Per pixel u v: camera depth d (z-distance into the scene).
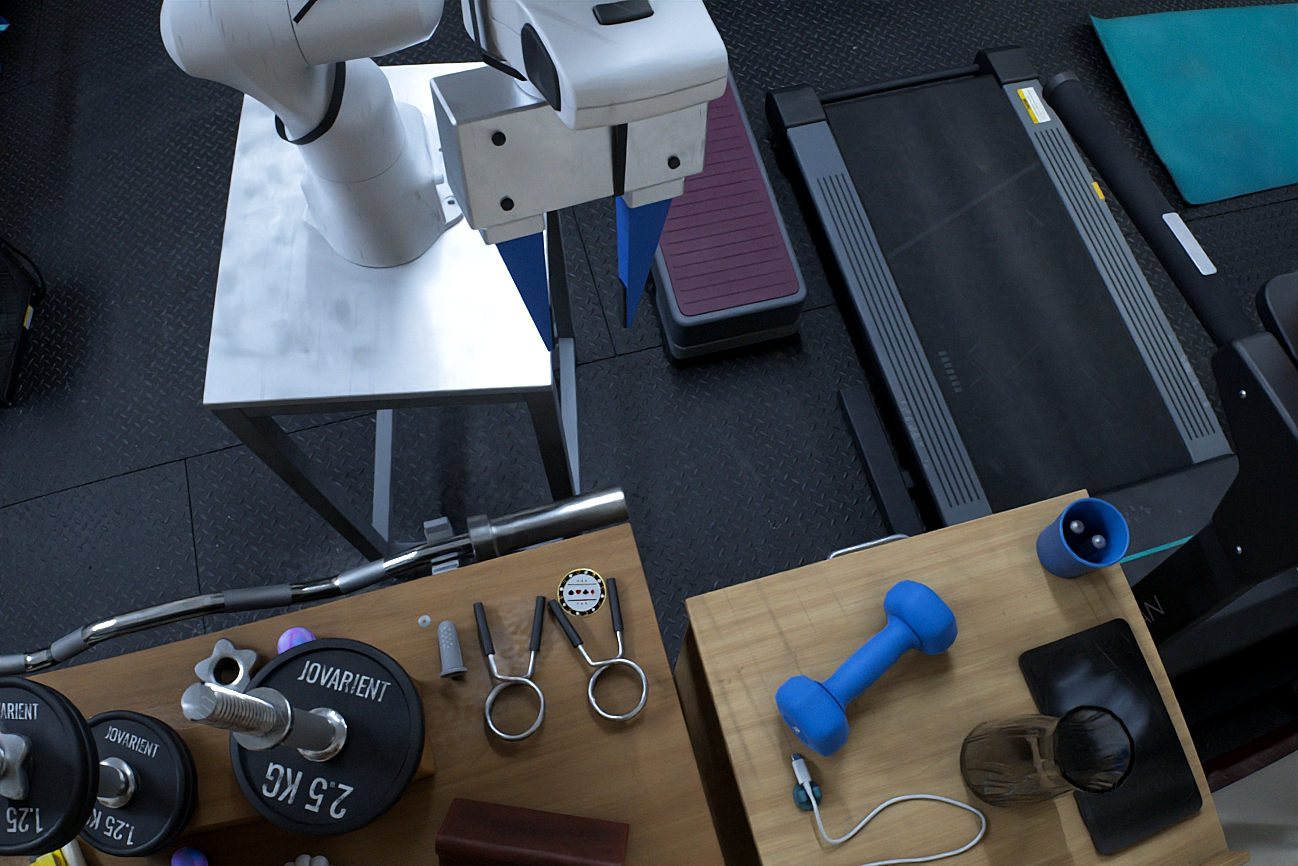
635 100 0.335
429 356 1.065
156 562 1.811
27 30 2.319
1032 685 0.922
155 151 2.166
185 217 2.101
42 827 0.583
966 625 0.950
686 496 1.910
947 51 2.378
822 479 1.937
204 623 1.778
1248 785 1.472
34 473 1.863
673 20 0.343
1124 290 1.966
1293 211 2.258
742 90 2.301
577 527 1.218
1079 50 2.406
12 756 0.576
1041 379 1.886
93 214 2.097
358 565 1.829
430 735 0.907
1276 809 1.191
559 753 0.906
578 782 0.898
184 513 1.850
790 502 1.915
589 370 2.005
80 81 2.247
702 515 1.897
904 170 2.061
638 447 1.945
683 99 0.344
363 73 0.917
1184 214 2.229
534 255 0.472
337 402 1.060
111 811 0.756
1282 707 1.800
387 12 0.795
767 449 1.956
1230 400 0.873
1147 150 2.295
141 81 2.246
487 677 0.929
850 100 2.305
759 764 0.892
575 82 0.326
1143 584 1.099
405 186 1.032
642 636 0.951
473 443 1.932
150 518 1.843
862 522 1.907
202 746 0.831
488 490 1.896
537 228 0.456
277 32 0.783
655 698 0.929
